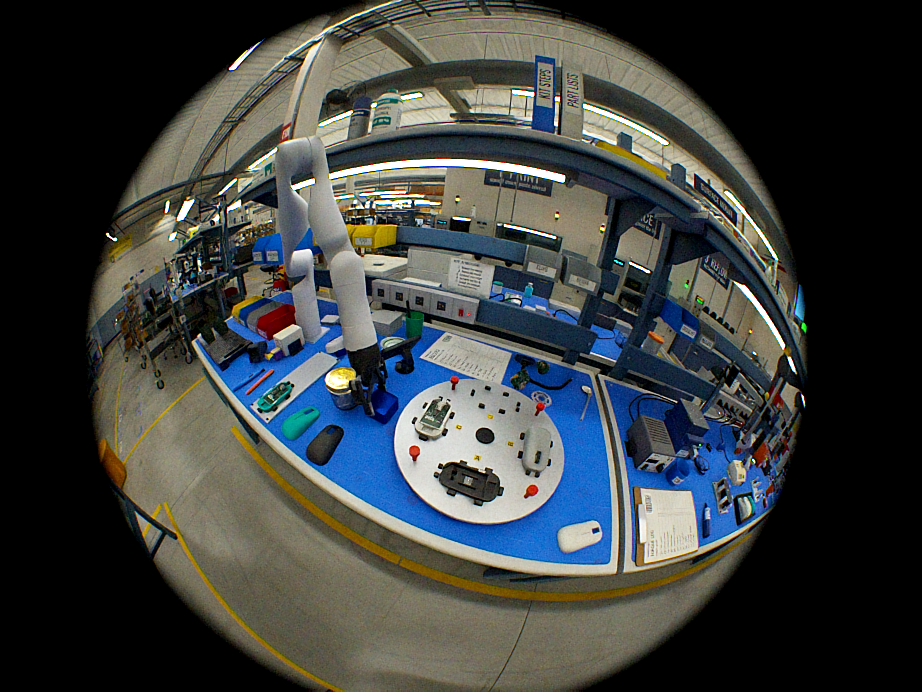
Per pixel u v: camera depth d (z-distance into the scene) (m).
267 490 0.906
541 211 3.103
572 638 0.298
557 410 0.605
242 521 0.666
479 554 0.285
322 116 1.699
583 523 0.309
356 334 0.434
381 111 0.349
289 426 0.424
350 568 0.694
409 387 0.629
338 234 0.364
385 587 0.646
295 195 0.365
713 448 0.402
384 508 0.343
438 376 0.684
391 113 0.360
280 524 0.768
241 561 0.453
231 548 0.481
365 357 0.454
